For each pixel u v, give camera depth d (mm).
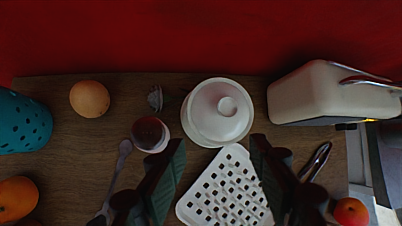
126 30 185
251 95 333
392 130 410
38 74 262
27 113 189
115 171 263
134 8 152
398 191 410
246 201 294
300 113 231
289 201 73
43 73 262
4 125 150
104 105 243
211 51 248
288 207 74
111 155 268
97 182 254
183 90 298
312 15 159
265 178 91
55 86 269
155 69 301
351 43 205
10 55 189
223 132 225
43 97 260
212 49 243
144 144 178
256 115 331
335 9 143
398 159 439
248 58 273
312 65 206
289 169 83
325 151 351
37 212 221
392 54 230
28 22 138
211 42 224
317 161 331
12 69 227
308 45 225
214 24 186
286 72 334
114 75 294
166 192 93
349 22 160
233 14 169
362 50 221
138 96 295
